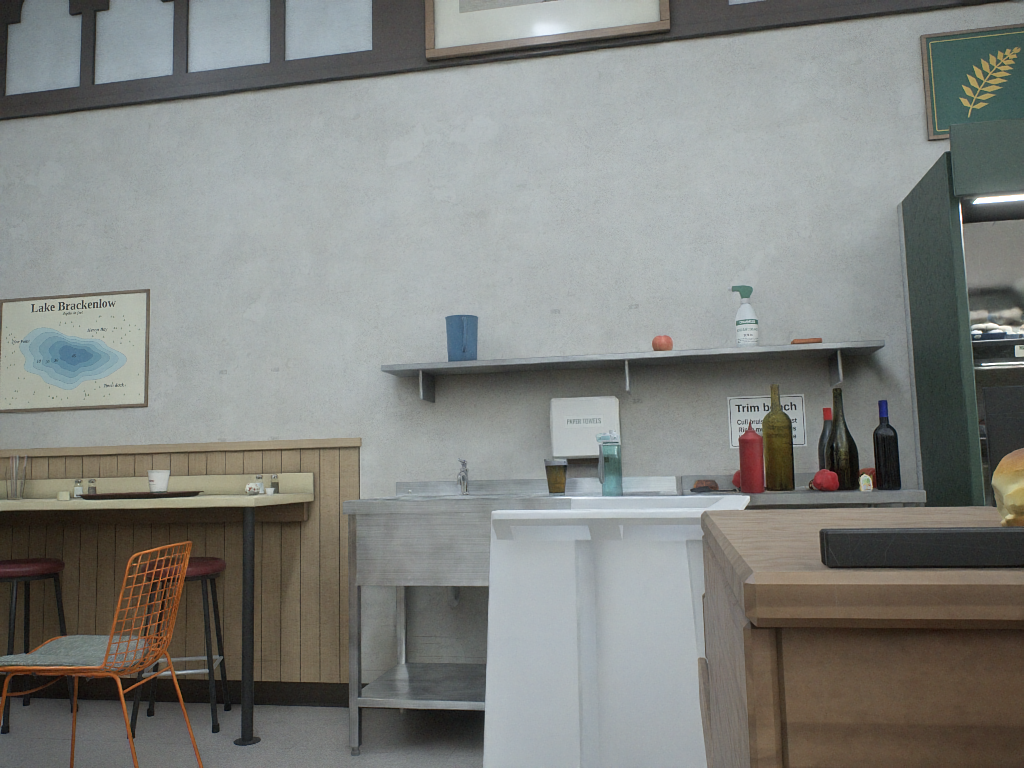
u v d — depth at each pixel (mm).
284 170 3939
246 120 4004
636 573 1760
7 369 4117
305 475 3739
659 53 3647
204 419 3892
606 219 3620
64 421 4033
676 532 1755
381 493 3693
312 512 3738
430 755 2979
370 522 3046
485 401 3643
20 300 4137
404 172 3821
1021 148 2684
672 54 3635
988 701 305
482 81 3792
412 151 3824
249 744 3145
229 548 3797
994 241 3110
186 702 3764
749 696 321
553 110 3714
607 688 1747
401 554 3012
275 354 3855
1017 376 3179
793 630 320
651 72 3645
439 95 3826
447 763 2892
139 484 3892
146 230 4049
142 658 2485
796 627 320
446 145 3795
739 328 3306
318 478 3748
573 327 3601
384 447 3711
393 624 3624
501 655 1824
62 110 4175
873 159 3430
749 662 322
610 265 3596
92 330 4047
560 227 3655
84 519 3902
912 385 3283
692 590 1740
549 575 1816
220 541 3809
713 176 3549
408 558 3006
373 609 3648
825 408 3060
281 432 3812
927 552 313
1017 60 3348
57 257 4131
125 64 4163
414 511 3013
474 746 3065
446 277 3733
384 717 3461
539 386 3604
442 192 3776
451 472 3641
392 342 3752
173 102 4091
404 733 3240
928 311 3042
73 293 4093
